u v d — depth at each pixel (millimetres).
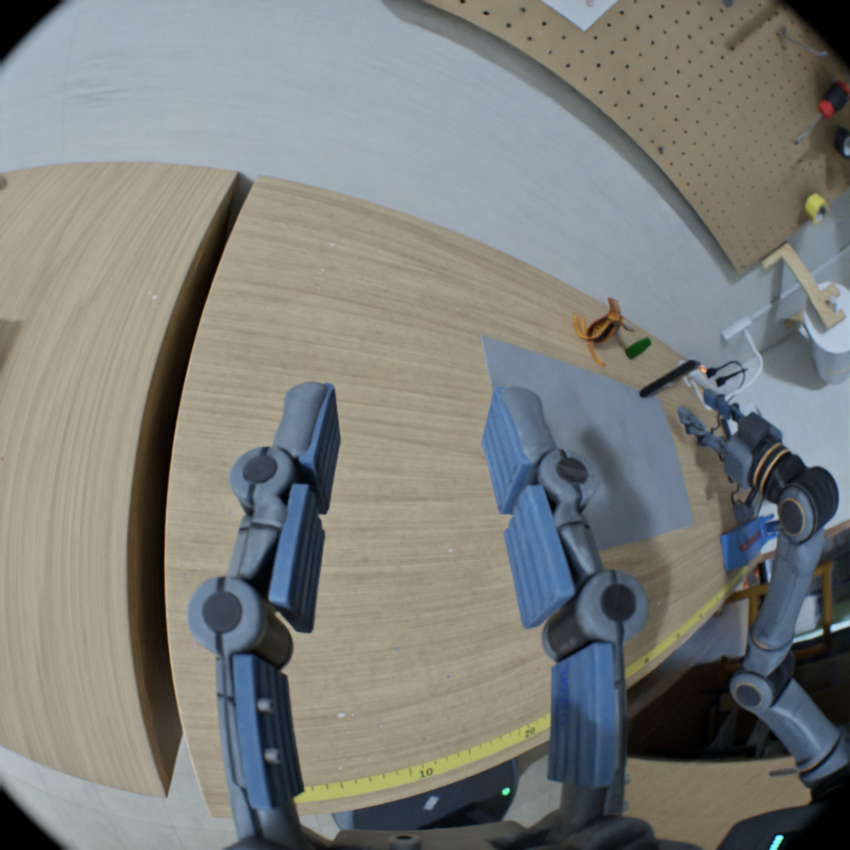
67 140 175
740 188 313
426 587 246
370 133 318
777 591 250
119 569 152
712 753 835
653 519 420
